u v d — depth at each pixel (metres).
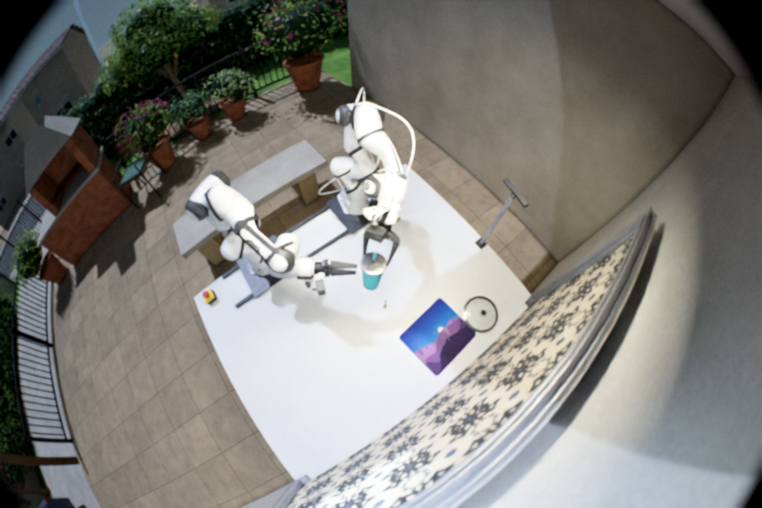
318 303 1.425
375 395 1.258
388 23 1.962
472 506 0.359
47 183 1.327
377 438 1.161
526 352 0.767
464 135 2.407
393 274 1.490
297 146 2.219
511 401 0.538
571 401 0.434
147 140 2.185
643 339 0.354
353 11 2.111
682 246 0.383
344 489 0.690
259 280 1.440
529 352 0.742
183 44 2.166
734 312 0.123
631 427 0.226
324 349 1.337
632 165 1.124
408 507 0.332
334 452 1.147
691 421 0.122
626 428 0.234
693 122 0.505
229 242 1.092
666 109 0.645
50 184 1.399
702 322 0.199
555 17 0.839
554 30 0.931
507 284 1.476
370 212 0.895
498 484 0.374
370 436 1.182
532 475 0.328
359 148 1.172
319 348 1.339
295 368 1.298
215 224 0.992
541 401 0.371
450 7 1.360
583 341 0.407
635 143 1.009
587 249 1.583
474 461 0.343
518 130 1.837
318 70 3.054
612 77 0.852
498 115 1.900
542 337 0.759
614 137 1.134
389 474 0.616
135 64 1.763
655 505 0.087
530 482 0.314
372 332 1.373
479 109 2.022
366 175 1.275
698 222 0.337
